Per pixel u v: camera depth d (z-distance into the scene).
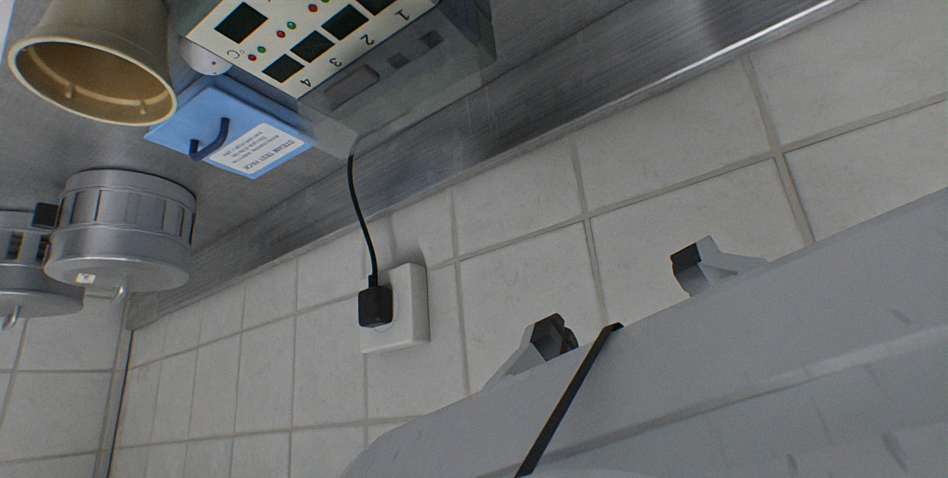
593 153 0.438
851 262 0.094
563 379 0.126
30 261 0.673
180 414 0.835
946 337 0.074
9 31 0.401
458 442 0.135
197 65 0.393
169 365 0.908
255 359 0.722
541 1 0.417
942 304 0.076
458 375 0.478
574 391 0.106
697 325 0.109
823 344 0.083
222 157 0.551
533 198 0.469
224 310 0.819
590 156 0.439
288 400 0.647
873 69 0.321
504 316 0.459
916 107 0.305
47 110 0.494
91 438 0.962
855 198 0.311
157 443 0.868
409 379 0.518
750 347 0.093
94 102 0.379
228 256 0.806
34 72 0.342
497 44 0.461
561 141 0.463
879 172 0.307
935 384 0.070
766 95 0.358
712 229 0.360
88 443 0.956
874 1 0.330
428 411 0.492
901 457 0.062
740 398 0.088
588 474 0.077
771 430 0.079
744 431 0.082
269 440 0.654
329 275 0.652
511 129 0.477
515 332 0.448
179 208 0.646
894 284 0.084
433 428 0.152
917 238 0.089
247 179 0.659
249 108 0.474
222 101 0.460
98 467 0.960
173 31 0.412
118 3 0.340
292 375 0.656
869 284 0.088
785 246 0.329
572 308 0.417
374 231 0.611
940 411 0.066
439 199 0.550
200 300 0.887
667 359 0.106
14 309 0.679
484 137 0.498
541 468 0.108
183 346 0.889
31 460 0.891
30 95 0.472
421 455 0.143
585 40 0.445
